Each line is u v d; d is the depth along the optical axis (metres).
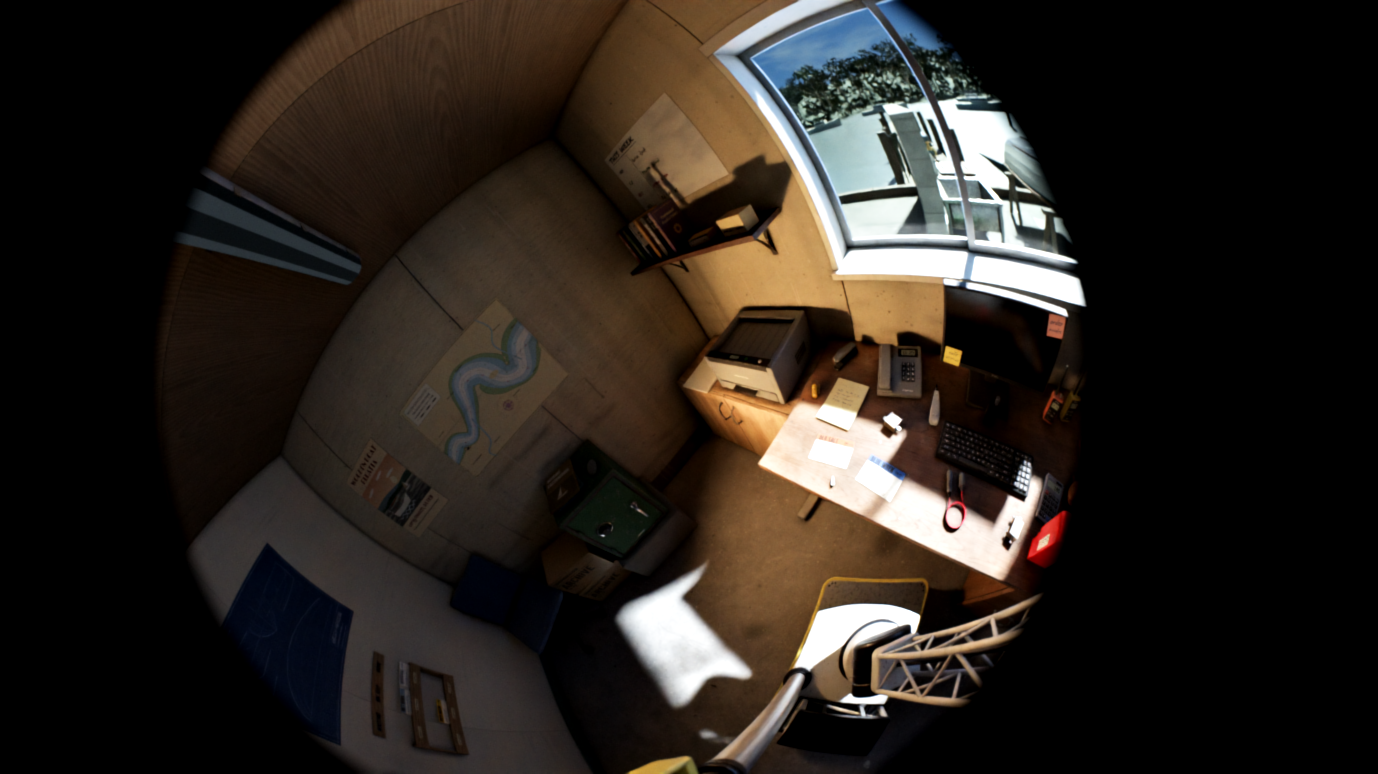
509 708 0.672
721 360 1.210
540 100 0.738
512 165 1.139
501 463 1.448
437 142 0.569
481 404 1.345
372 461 1.088
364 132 0.263
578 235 1.397
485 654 1.008
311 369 0.819
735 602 1.076
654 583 1.469
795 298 1.048
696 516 1.675
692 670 0.868
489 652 1.047
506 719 0.573
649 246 1.244
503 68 0.412
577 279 1.449
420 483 1.240
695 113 0.639
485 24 0.178
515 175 1.163
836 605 0.584
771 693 0.532
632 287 1.600
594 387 1.616
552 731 0.620
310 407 0.853
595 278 1.492
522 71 0.480
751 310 1.304
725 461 1.845
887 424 0.594
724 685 0.705
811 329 1.099
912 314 0.573
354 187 0.406
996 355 0.211
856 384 0.785
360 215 0.539
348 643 0.355
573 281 1.442
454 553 1.382
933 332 0.518
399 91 0.233
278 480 0.602
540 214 1.281
